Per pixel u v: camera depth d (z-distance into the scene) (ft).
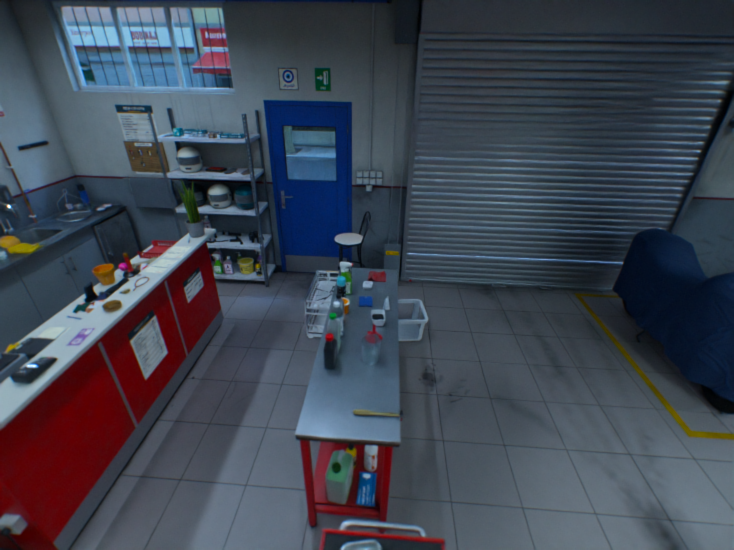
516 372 11.070
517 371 11.107
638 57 11.357
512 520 7.425
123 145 13.959
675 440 9.100
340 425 5.850
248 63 12.272
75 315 8.185
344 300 8.487
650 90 11.755
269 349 11.802
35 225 12.839
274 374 10.847
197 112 13.169
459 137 12.837
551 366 11.317
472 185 13.611
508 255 14.851
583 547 7.023
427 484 8.043
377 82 12.277
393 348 7.479
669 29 10.233
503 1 10.190
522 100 12.149
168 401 9.863
